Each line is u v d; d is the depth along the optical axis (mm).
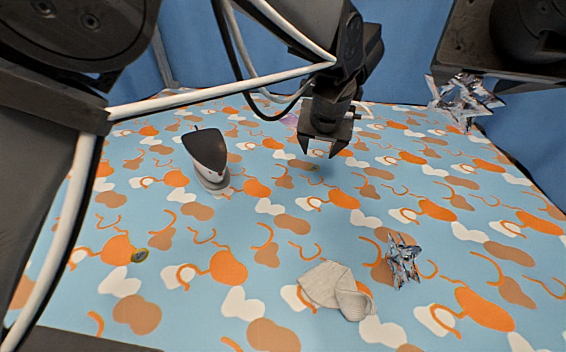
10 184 100
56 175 111
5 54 85
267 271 372
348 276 341
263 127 740
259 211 469
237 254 394
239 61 908
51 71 96
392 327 315
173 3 808
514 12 120
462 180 559
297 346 296
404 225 450
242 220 451
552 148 539
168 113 803
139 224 438
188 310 326
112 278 358
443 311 332
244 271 371
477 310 334
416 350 296
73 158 114
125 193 500
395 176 565
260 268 376
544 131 565
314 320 320
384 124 775
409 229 443
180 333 304
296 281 361
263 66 916
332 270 367
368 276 370
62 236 112
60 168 111
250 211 469
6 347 117
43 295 117
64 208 110
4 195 100
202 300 336
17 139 96
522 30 120
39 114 92
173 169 567
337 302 332
